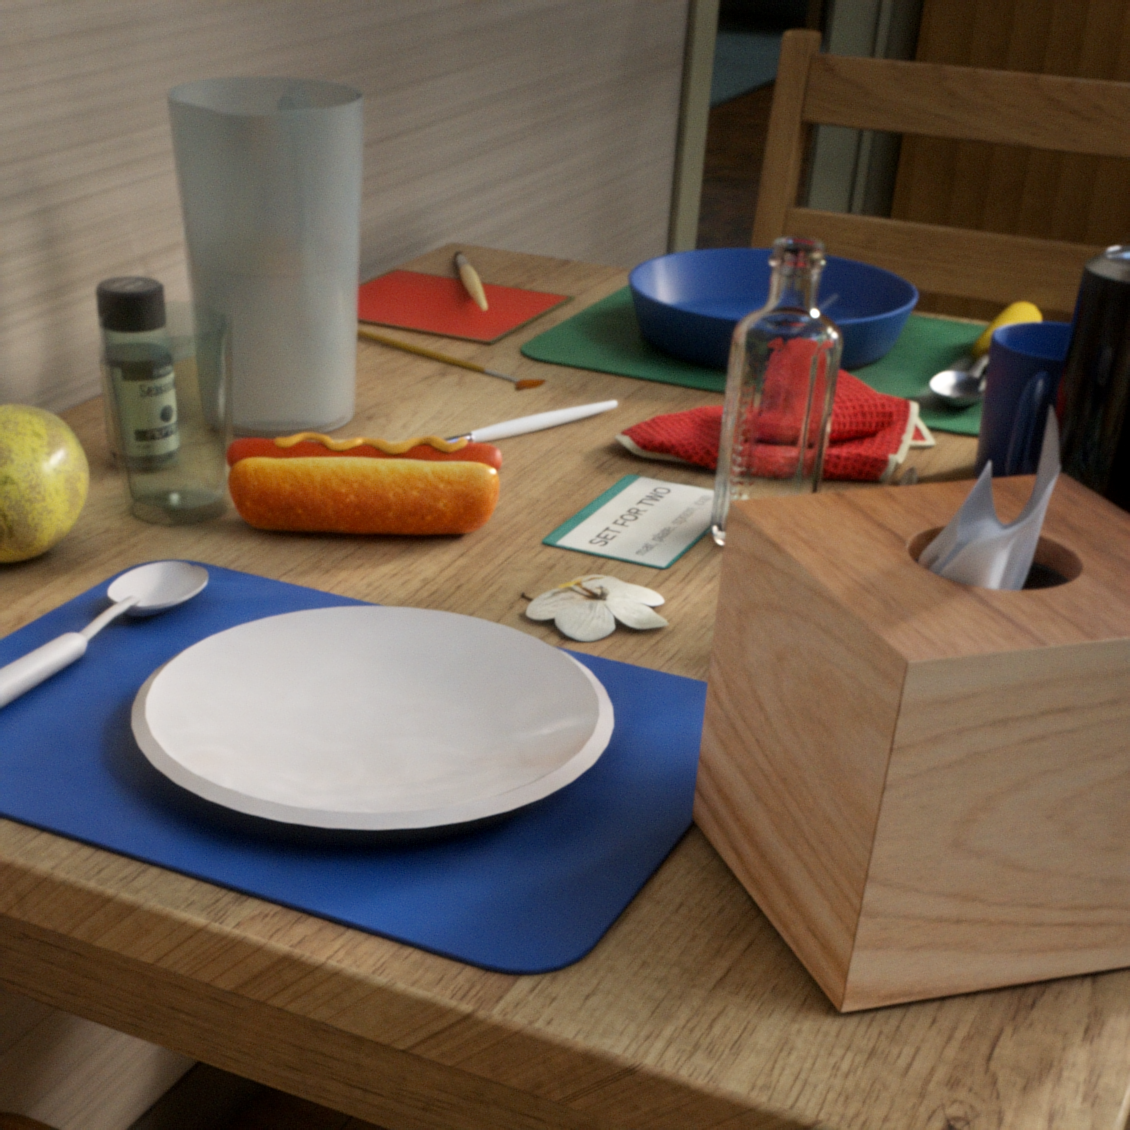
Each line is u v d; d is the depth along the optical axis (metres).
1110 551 0.610
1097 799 0.590
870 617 0.560
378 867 0.686
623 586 0.906
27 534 0.894
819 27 7.560
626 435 1.086
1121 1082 0.592
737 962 0.644
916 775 0.561
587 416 1.149
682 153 1.983
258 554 0.946
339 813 0.679
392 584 0.918
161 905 0.665
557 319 1.334
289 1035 0.726
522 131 1.641
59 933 0.698
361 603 0.890
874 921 0.594
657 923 0.664
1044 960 0.629
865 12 2.732
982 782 0.571
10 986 0.797
